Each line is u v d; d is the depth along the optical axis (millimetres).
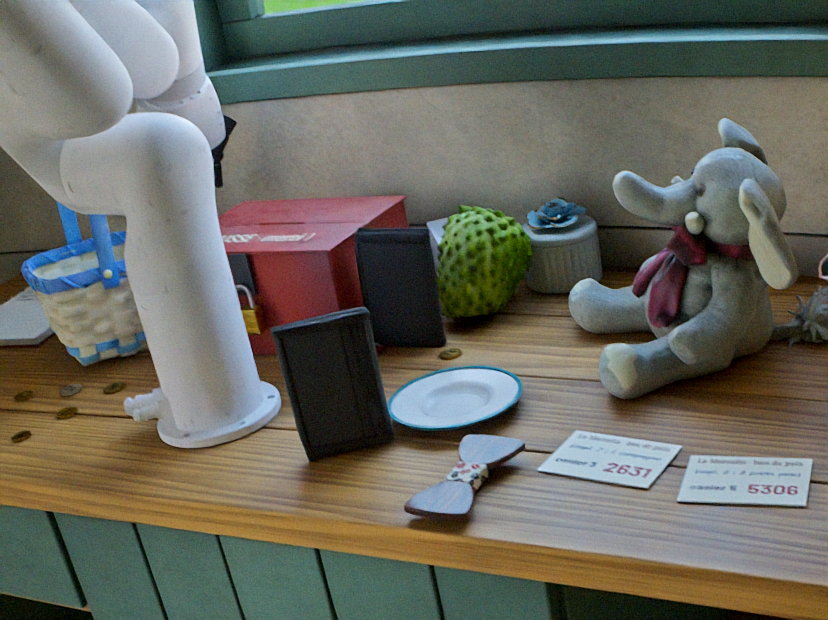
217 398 1200
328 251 1243
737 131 1109
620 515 976
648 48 1223
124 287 1390
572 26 1323
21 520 1317
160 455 1218
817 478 968
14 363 1525
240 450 1192
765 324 1149
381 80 1394
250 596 1203
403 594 1101
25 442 1314
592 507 993
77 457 1254
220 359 1183
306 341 1077
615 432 1085
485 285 1296
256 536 1111
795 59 1155
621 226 1388
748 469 992
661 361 1116
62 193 1135
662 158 1304
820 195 1241
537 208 1367
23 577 1380
